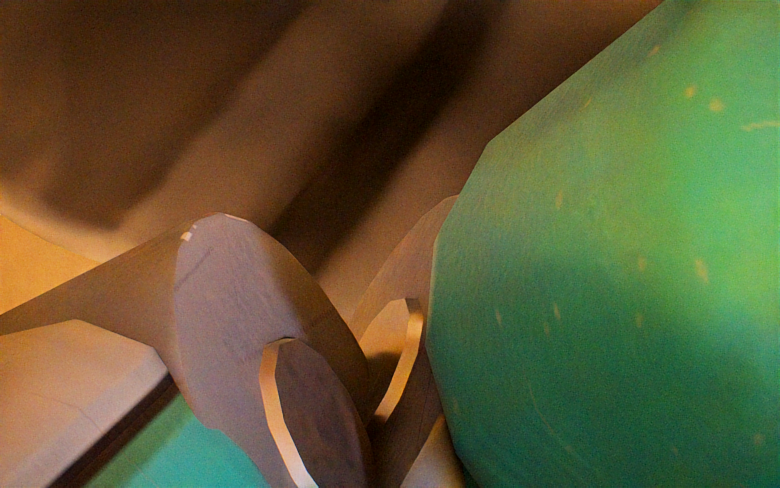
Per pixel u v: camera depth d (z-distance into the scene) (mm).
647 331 59
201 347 67
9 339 64
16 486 54
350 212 333
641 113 60
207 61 355
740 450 59
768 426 58
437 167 337
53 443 57
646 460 62
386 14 363
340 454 73
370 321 84
